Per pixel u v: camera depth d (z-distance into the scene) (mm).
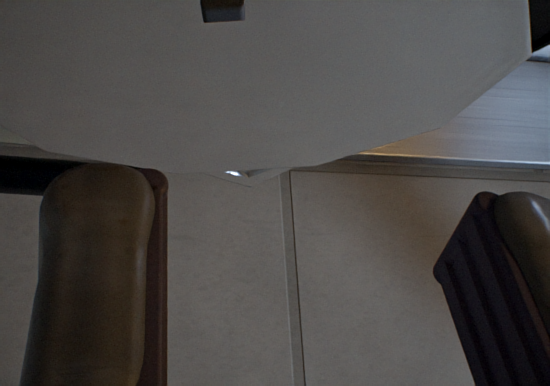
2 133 352
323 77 184
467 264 100
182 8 153
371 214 566
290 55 173
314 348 523
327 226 554
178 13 155
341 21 161
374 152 568
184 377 494
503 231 96
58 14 153
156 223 86
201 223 528
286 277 533
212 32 162
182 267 515
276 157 230
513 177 610
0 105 188
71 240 82
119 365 73
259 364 510
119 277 79
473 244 99
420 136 583
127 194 86
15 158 274
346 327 534
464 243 102
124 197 85
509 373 90
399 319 547
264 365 510
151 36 162
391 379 532
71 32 159
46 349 74
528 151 606
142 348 75
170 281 510
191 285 513
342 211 561
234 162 232
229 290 519
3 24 155
